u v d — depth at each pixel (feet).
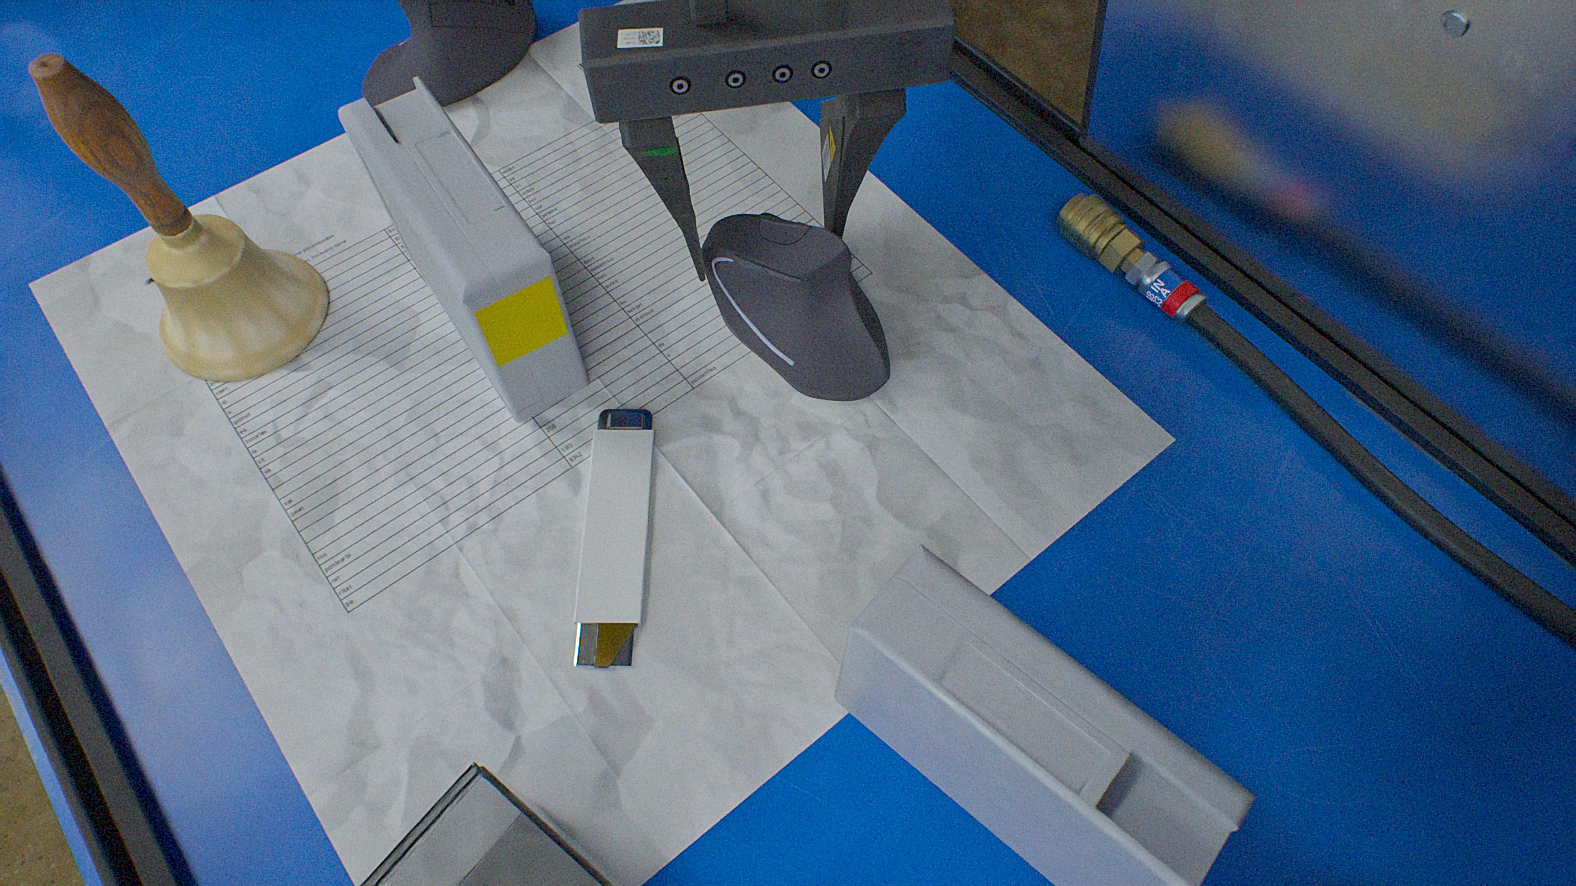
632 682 1.344
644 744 1.303
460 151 1.388
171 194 1.392
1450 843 1.257
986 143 1.869
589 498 1.468
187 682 1.335
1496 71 1.034
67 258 1.696
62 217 1.742
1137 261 1.645
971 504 1.487
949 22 1.052
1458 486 1.516
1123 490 1.504
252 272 1.519
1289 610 1.411
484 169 1.372
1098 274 1.714
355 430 1.534
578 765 1.288
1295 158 1.372
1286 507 1.494
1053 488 1.503
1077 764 0.983
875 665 1.090
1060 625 1.395
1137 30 1.453
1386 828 1.265
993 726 1.000
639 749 1.299
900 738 1.236
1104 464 1.525
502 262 1.288
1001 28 6.600
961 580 1.079
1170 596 1.419
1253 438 1.554
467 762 1.288
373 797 1.264
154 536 1.441
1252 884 1.230
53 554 1.424
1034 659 1.034
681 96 1.076
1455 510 1.495
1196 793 0.970
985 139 1.875
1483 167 1.132
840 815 1.263
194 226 1.446
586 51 1.031
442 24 1.793
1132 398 1.588
